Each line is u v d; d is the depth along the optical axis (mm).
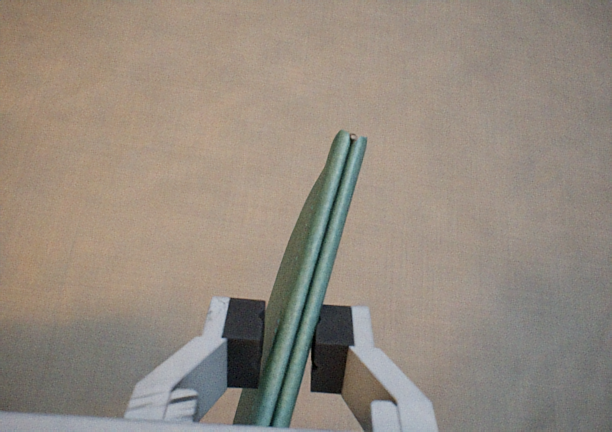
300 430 102
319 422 365
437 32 510
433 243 429
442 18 518
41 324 356
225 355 133
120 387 351
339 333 136
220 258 394
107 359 356
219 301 142
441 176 453
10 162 391
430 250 426
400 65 488
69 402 343
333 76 470
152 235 391
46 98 414
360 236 420
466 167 461
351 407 137
